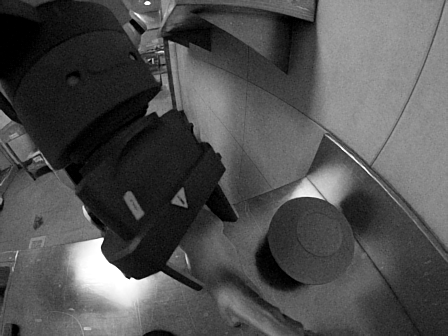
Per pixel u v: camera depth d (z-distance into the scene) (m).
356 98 0.193
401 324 0.089
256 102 0.502
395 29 0.092
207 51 0.773
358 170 0.211
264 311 0.074
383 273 0.158
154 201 0.086
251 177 0.699
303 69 0.280
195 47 0.960
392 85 0.129
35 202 1.225
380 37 0.116
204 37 0.659
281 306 0.167
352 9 0.129
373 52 0.136
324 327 0.130
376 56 0.134
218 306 0.102
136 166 0.081
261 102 0.475
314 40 0.222
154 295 0.182
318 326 0.133
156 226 0.081
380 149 0.175
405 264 0.123
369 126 0.185
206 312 0.168
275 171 0.506
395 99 0.132
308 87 0.287
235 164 0.850
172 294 0.186
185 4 0.145
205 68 0.889
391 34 0.100
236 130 0.723
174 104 2.308
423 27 0.061
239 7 0.169
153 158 0.090
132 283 0.192
